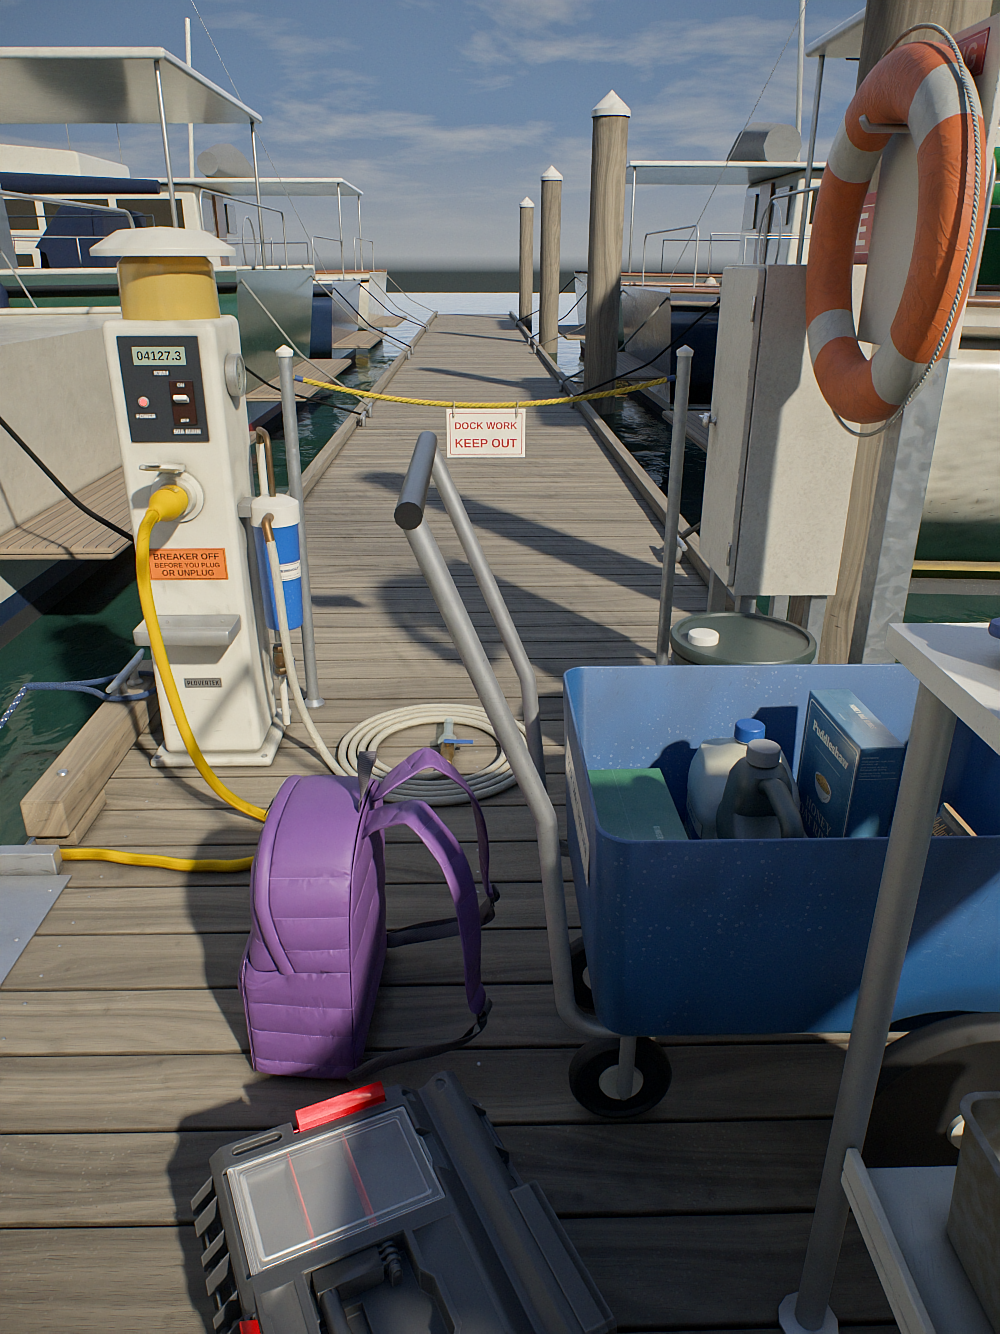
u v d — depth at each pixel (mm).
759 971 1131
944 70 1367
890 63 1498
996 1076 1133
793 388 2030
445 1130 1194
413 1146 1178
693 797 1433
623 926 1097
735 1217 1242
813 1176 1298
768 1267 1180
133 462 2078
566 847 1567
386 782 1464
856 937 1111
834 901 1086
